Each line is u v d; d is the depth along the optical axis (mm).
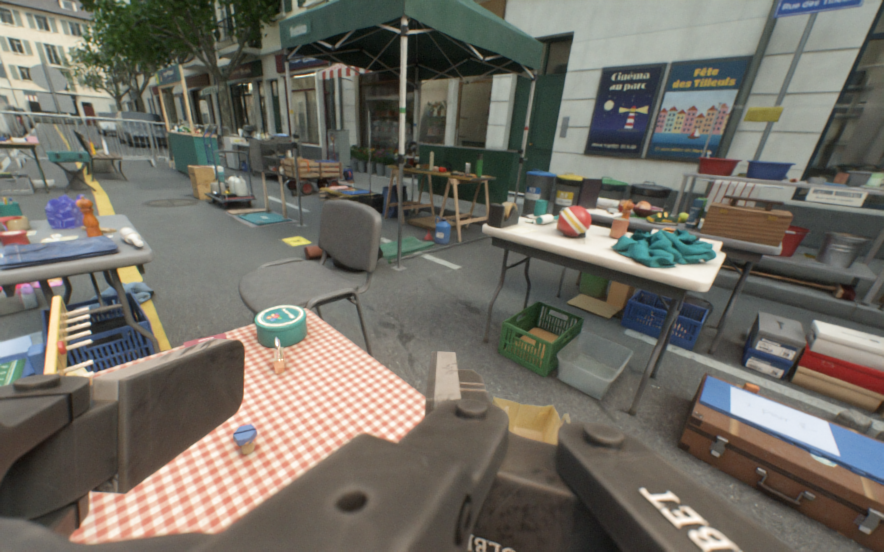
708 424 1300
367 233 1532
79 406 56
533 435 1306
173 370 74
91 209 1478
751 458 1230
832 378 1745
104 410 60
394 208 5032
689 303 2358
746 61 4458
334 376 565
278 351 552
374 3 2516
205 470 397
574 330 1908
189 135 6807
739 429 1276
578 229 1585
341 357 614
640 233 1487
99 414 60
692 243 1367
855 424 1507
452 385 69
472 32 2852
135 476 66
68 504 56
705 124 4883
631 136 5544
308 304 1348
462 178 3894
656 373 1810
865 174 2725
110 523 339
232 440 437
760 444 1214
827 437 1236
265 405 496
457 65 4377
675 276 1231
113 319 1767
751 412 1336
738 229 1831
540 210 2042
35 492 52
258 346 629
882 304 2597
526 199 4470
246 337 654
